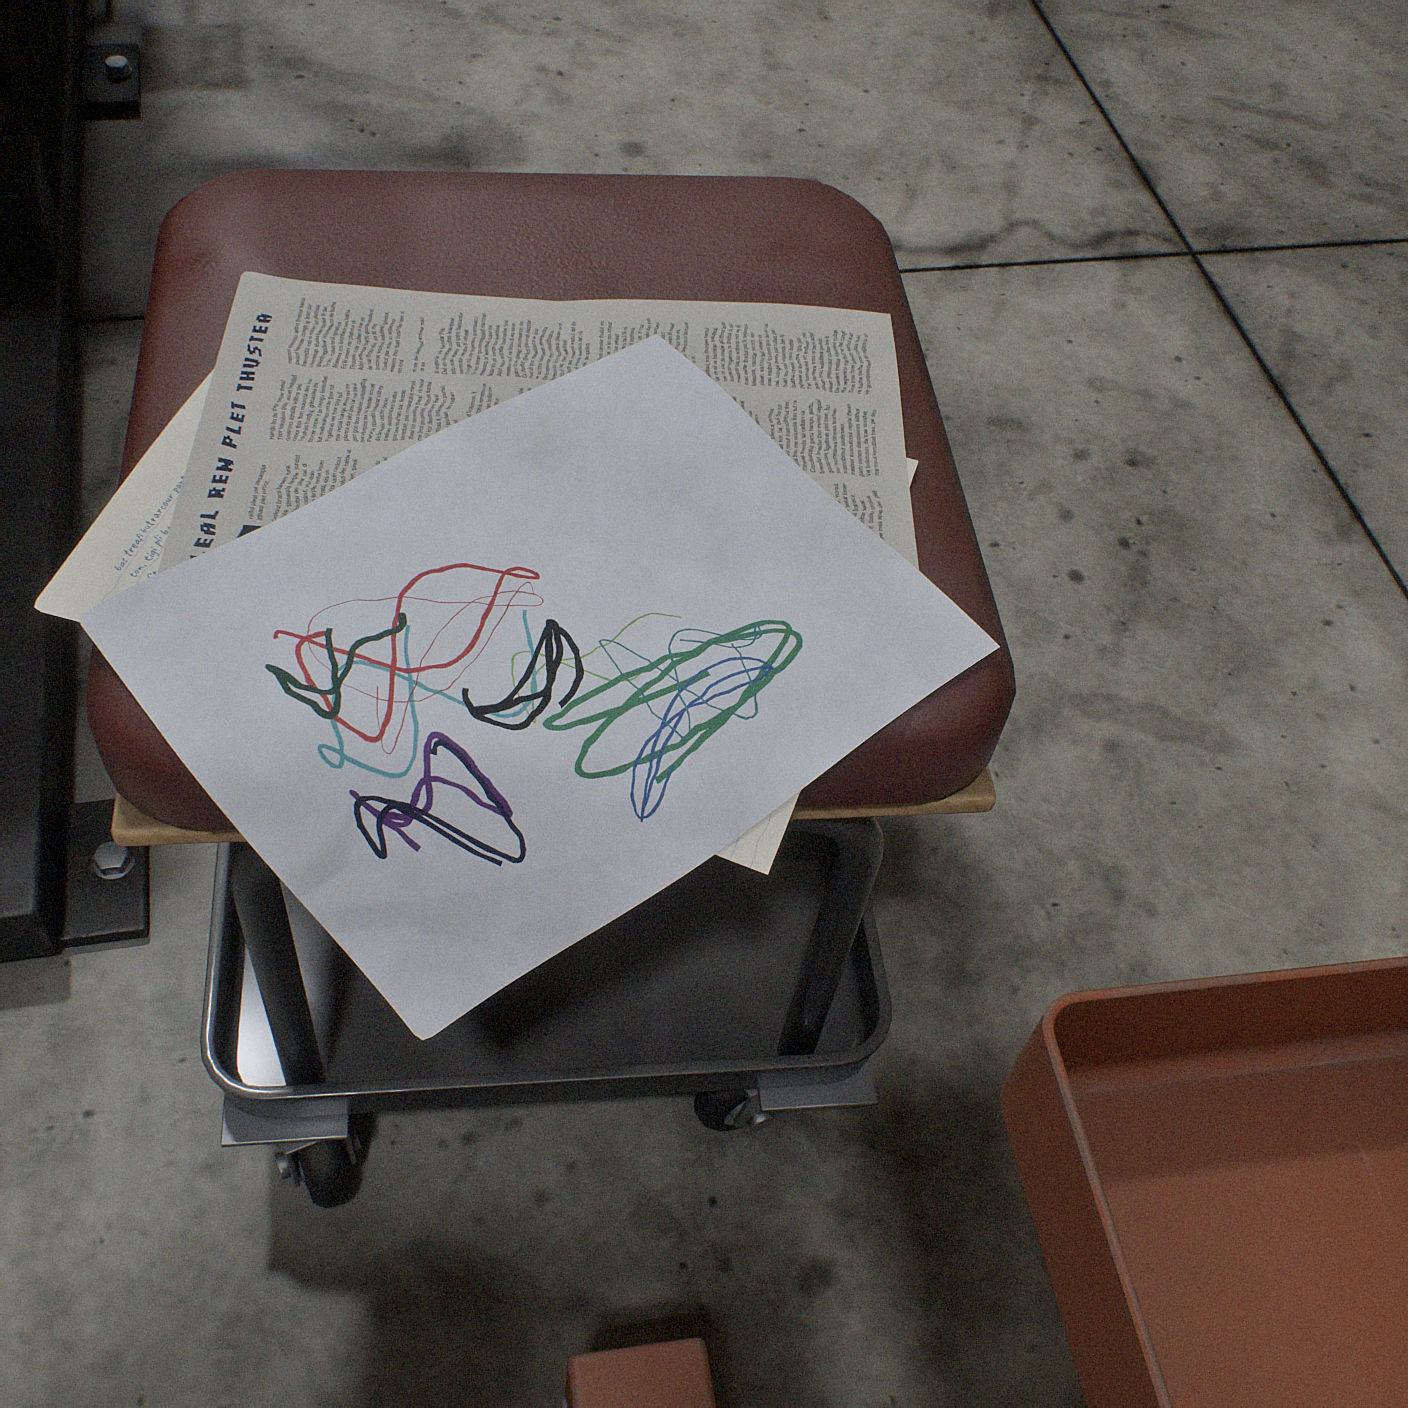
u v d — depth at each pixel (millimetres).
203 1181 876
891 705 599
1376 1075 309
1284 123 1642
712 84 1591
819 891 922
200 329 693
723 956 891
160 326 698
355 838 578
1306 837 1087
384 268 729
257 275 712
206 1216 865
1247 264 1486
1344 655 1193
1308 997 291
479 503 628
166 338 691
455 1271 859
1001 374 1357
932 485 676
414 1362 828
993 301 1417
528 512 629
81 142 1441
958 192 1515
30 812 938
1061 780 1098
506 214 760
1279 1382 271
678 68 1604
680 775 583
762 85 1598
